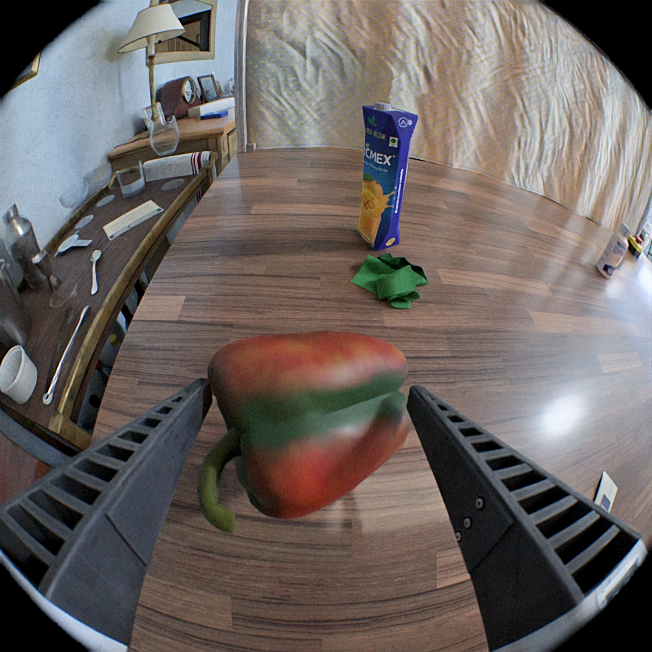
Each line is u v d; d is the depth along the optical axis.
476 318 0.269
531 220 0.457
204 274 0.286
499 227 0.405
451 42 0.319
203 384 0.101
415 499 0.165
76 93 0.377
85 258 0.476
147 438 0.061
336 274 0.294
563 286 0.326
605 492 0.134
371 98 0.472
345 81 0.446
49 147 0.396
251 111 0.488
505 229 0.404
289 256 0.309
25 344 0.326
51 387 0.280
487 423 0.199
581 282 0.344
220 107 0.977
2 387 0.225
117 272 0.446
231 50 1.444
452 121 0.487
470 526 0.051
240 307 0.260
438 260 0.323
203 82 1.086
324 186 0.429
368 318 0.260
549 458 0.175
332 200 0.398
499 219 0.426
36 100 0.214
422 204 0.416
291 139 0.551
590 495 0.142
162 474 0.061
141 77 0.677
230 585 0.120
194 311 0.255
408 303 0.270
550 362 0.238
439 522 0.153
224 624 0.098
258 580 0.126
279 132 0.534
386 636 0.097
